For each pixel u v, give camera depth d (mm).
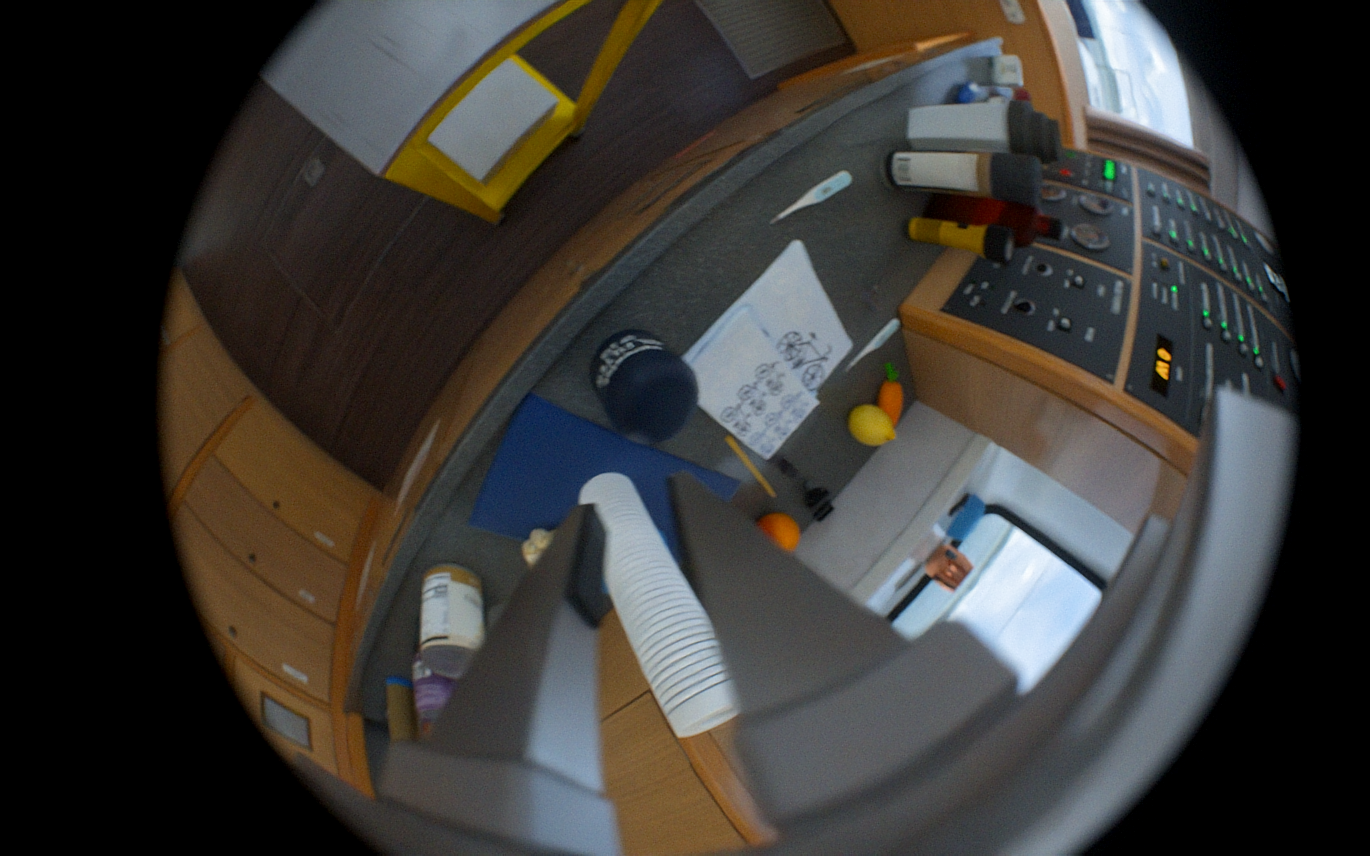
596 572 60
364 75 62
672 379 235
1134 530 249
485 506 277
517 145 574
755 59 930
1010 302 366
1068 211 362
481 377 420
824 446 526
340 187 442
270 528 293
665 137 957
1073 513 452
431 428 554
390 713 202
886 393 519
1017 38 458
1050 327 313
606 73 420
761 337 350
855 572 525
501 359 388
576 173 880
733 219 295
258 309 345
